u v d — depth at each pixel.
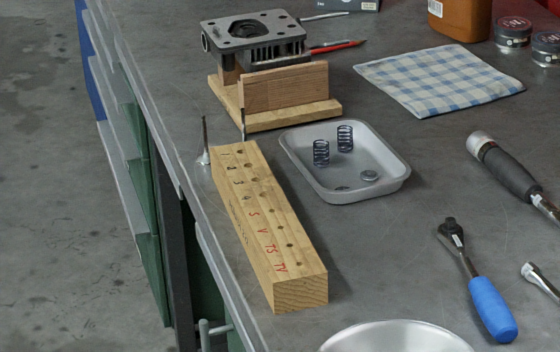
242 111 1.277
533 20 1.666
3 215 2.904
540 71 1.493
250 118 1.352
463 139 1.321
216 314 2.258
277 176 1.257
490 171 1.248
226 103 1.397
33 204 2.950
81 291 2.576
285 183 1.242
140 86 1.543
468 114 1.381
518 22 1.571
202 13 1.740
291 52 1.360
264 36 1.340
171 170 1.386
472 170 1.252
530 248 1.103
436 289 1.047
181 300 2.160
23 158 3.193
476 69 1.491
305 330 0.999
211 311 2.250
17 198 2.983
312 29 1.659
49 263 2.688
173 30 1.679
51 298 2.554
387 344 0.939
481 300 0.994
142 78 1.522
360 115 1.389
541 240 1.115
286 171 1.267
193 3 1.784
